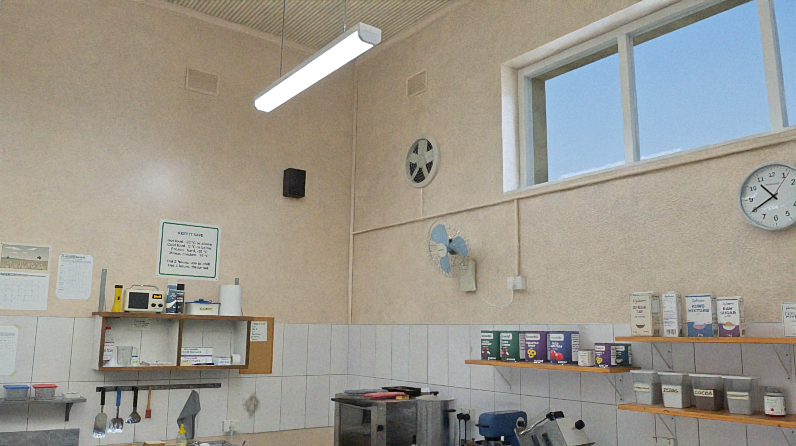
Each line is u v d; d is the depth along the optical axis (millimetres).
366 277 5089
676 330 2687
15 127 3893
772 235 2615
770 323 2573
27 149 3920
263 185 4908
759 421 2314
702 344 2798
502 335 3540
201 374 4403
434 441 3473
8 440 3624
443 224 4384
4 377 3671
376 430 3759
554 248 3564
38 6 4066
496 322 3862
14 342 3727
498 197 3977
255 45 5029
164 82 4529
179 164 4518
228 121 4798
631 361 3006
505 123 4048
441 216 4412
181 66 4624
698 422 2769
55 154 4018
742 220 2725
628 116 3453
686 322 2879
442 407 3511
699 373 2670
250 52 4993
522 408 3602
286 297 4898
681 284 2921
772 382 2537
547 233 3619
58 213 3984
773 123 2815
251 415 4585
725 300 2572
